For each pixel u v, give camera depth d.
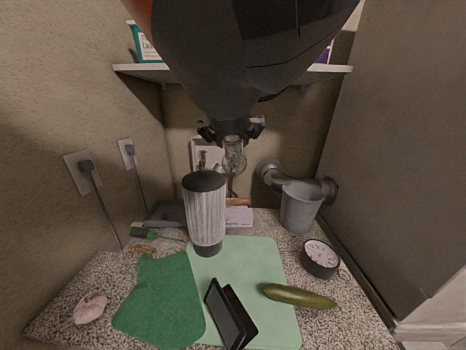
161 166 0.817
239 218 0.533
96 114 0.422
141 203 0.654
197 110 0.780
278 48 0.069
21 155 0.270
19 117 0.264
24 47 0.262
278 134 0.807
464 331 0.345
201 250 0.417
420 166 0.323
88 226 0.413
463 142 0.256
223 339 0.264
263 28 0.063
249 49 0.076
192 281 0.368
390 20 0.395
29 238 0.286
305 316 0.312
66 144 0.348
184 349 0.264
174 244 0.476
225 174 0.932
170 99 0.765
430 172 0.304
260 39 0.069
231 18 0.066
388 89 0.402
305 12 0.055
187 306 0.320
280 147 0.836
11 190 0.258
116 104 0.492
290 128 0.789
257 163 0.887
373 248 0.429
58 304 0.316
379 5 0.429
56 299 0.324
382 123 0.419
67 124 0.348
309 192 0.556
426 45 0.313
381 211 0.411
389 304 0.370
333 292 0.355
